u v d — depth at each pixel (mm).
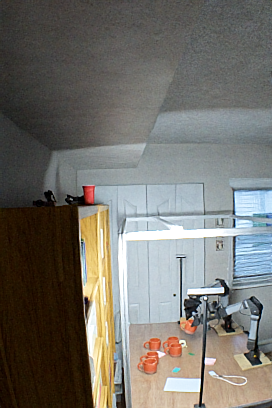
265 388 1483
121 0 463
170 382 1698
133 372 1848
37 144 1614
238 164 3240
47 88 879
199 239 3230
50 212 800
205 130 2606
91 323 1541
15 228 795
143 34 594
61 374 801
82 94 962
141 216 3198
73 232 805
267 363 1754
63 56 676
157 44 641
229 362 1884
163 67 773
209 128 2529
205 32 985
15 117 1149
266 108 1895
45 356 798
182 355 2067
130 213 3194
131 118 1290
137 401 1500
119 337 3128
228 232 1364
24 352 795
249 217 2258
